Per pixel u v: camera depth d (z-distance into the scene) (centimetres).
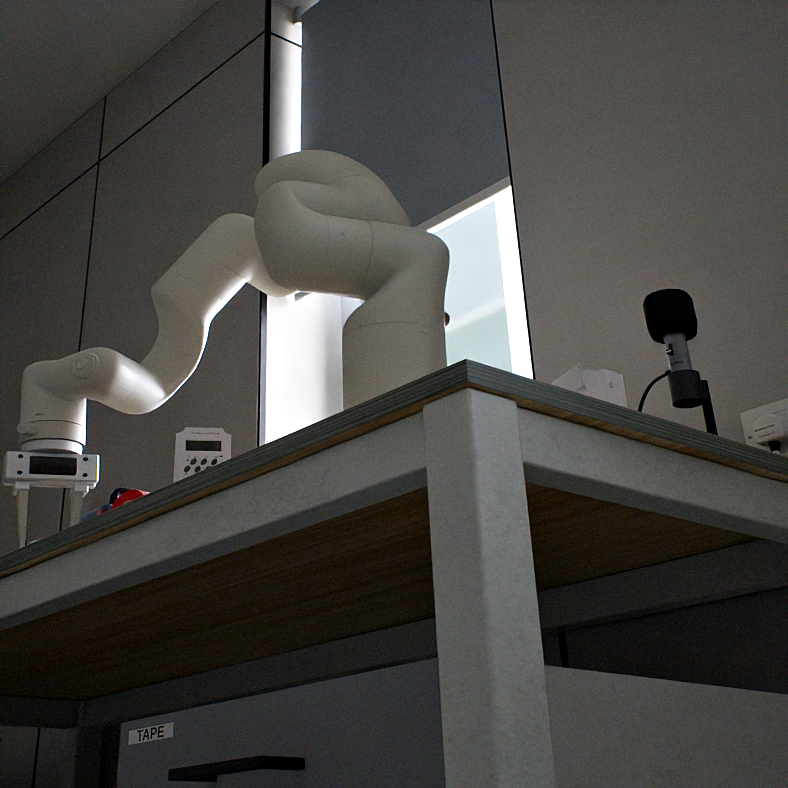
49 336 312.5
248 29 285.6
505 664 81.6
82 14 307.8
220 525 111.6
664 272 165.7
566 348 174.7
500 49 210.0
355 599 156.9
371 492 98.9
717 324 156.2
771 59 164.1
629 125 180.2
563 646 157.7
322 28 277.0
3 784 253.6
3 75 329.6
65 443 150.8
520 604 85.0
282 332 241.2
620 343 167.3
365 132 248.1
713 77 170.9
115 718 218.4
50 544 132.5
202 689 201.8
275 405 231.8
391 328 116.2
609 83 186.5
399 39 250.7
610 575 147.6
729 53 170.1
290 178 144.0
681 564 140.6
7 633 171.0
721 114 167.5
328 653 181.3
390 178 235.8
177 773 104.9
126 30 313.8
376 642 174.3
